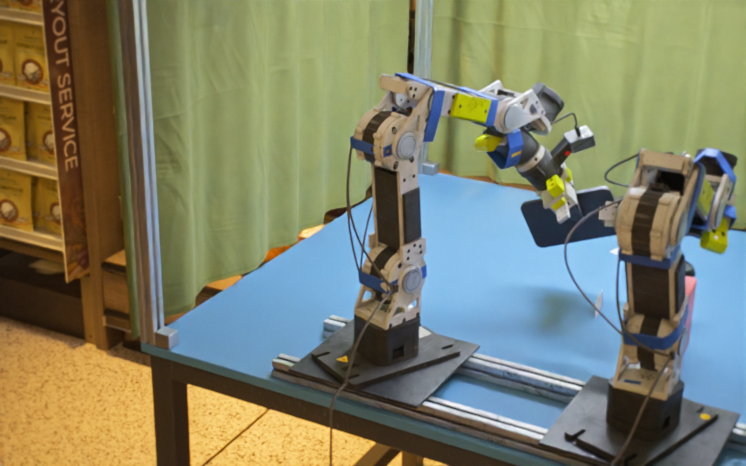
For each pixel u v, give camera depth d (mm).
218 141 2217
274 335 2115
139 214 1992
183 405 2142
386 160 1793
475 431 1819
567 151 2048
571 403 1850
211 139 2206
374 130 1793
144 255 2011
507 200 2733
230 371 2005
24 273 4045
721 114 2542
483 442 1812
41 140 3679
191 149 2137
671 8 2522
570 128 2705
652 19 2533
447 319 2182
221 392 2045
